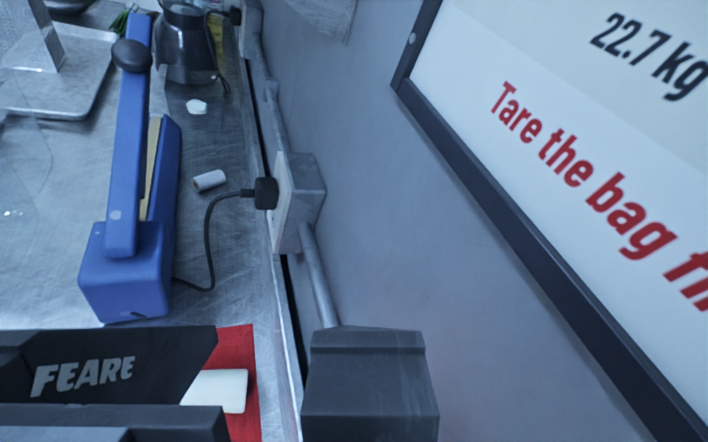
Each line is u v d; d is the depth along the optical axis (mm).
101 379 89
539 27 117
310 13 280
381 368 63
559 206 111
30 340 70
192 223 585
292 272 500
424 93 180
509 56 129
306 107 414
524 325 129
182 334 129
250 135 688
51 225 498
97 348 88
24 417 50
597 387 105
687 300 82
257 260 575
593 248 102
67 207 527
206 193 645
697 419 79
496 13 134
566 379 114
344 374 62
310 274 327
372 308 252
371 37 247
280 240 385
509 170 130
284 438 406
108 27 941
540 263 113
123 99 435
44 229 490
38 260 457
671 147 84
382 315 237
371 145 249
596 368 105
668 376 85
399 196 214
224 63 1059
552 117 113
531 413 127
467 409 159
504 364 139
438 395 180
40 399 73
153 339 111
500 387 141
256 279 548
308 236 355
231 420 401
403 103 192
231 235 594
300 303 458
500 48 133
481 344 150
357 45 270
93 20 976
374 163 245
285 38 520
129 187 395
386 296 232
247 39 740
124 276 372
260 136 792
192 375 136
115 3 1105
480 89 143
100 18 998
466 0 150
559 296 107
